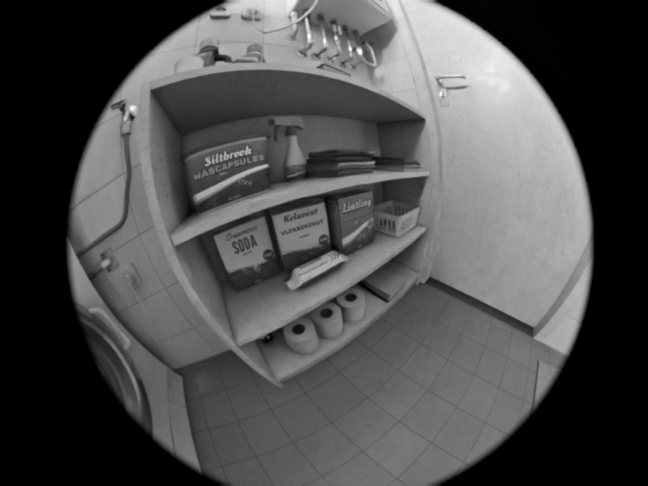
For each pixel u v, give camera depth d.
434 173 0.569
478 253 0.554
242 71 0.121
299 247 0.467
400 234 0.612
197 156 0.176
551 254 0.200
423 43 0.232
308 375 0.467
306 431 0.257
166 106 0.098
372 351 0.537
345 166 0.355
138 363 0.146
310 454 0.176
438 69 0.294
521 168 0.250
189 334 0.410
